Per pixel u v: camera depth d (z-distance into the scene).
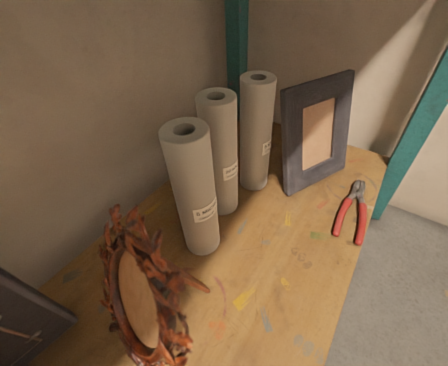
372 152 0.677
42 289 0.419
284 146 0.502
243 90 0.432
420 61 0.555
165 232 0.499
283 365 0.341
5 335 0.271
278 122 0.850
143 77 0.572
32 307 0.277
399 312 0.570
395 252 0.678
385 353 0.514
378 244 0.697
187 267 0.445
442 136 0.614
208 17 0.677
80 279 0.431
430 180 0.689
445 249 0.683
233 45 0.670
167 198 0.564
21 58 0.379
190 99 0.734
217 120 0.377
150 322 0.289
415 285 0.614
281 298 0.405
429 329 0.545
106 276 0.339
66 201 0.522
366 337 0.535
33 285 0.527
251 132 0.475
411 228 0.734
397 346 0.523
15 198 0.440
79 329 0.376
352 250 0.465
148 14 0.527
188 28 0.632
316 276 0.430
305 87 0.459
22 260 0.489
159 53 0.585
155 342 0.291
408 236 0.714
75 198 0.537
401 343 0.526
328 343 0.359
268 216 0.525
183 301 0.403
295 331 0.370
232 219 0.520
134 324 0.323
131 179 0.652
